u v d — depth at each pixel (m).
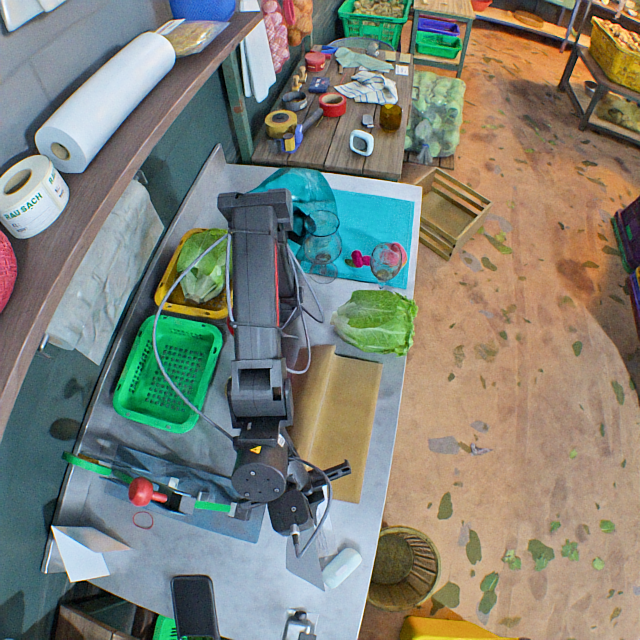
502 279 1.833
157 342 0.837
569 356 1.626
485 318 1.732
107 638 0.538
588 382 1.560
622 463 1.367
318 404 0.713
